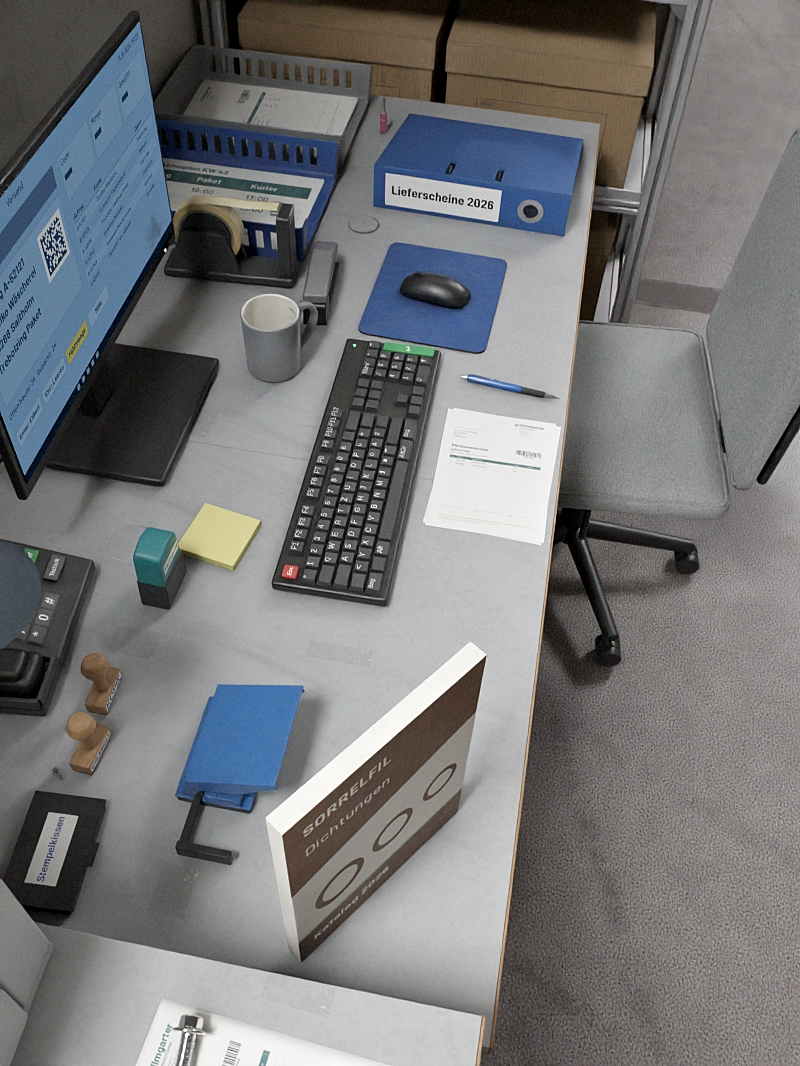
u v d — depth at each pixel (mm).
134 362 1397
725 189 3094
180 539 1224
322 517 1224
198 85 1908
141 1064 718
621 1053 1556
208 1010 744
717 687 1977
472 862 985
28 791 1015
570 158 1716
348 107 1862
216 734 1007
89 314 1188
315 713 1082
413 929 943
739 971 1639
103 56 1115
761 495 2300
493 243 1627
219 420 1354
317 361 1434
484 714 1088
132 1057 722
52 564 1147
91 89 1096
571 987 1616
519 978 1622
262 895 958
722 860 1757
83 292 1162
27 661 1049
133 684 1096
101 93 1121
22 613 756
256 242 1562
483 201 1627
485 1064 1540
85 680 1097
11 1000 683
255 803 1016
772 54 3675
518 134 1793
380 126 1818
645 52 1896
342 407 1353
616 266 2501
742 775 1860
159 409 1340
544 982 1619
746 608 2099
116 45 1141
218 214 1461
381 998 754
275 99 1872
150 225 1327
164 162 1734
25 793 1013
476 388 1410
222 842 989
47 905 929
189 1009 744
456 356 1451
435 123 1803
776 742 1905
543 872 1733
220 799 992
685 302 2733
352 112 1853
